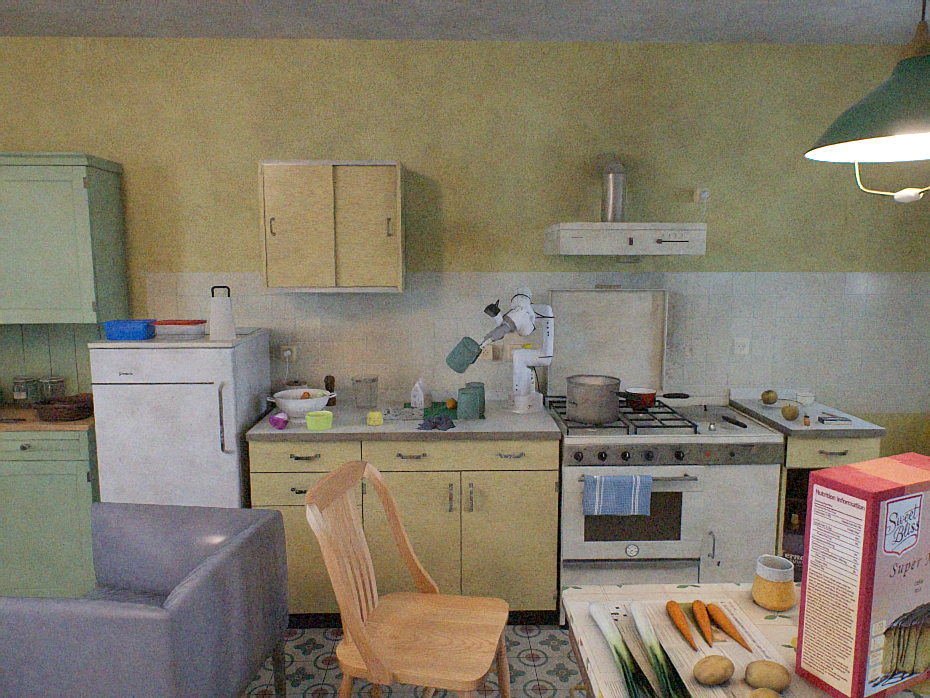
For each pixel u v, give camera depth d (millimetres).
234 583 1899
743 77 3117
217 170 3105
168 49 3030
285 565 2271
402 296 3205
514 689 2458
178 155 3091
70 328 3166
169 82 3049
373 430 2696
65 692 1650
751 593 1608
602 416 2741
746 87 3124
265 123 3084
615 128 3131
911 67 1157
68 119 3057
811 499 1274
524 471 2733
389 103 3088
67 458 2812
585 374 3201
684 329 3265
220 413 2608
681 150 3153
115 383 2625
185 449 2669
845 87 3136
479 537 2764
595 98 3111
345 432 2665
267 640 2126
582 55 3084
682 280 3233
